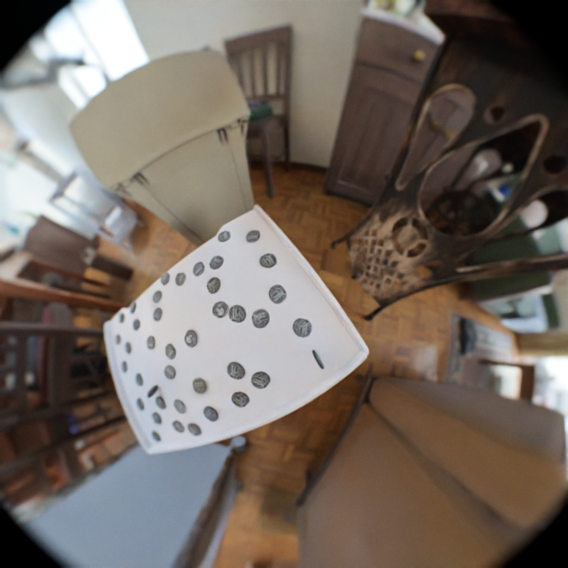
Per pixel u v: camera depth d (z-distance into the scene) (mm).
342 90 255
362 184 558
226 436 100
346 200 745
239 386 134
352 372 463
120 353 138
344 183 598
